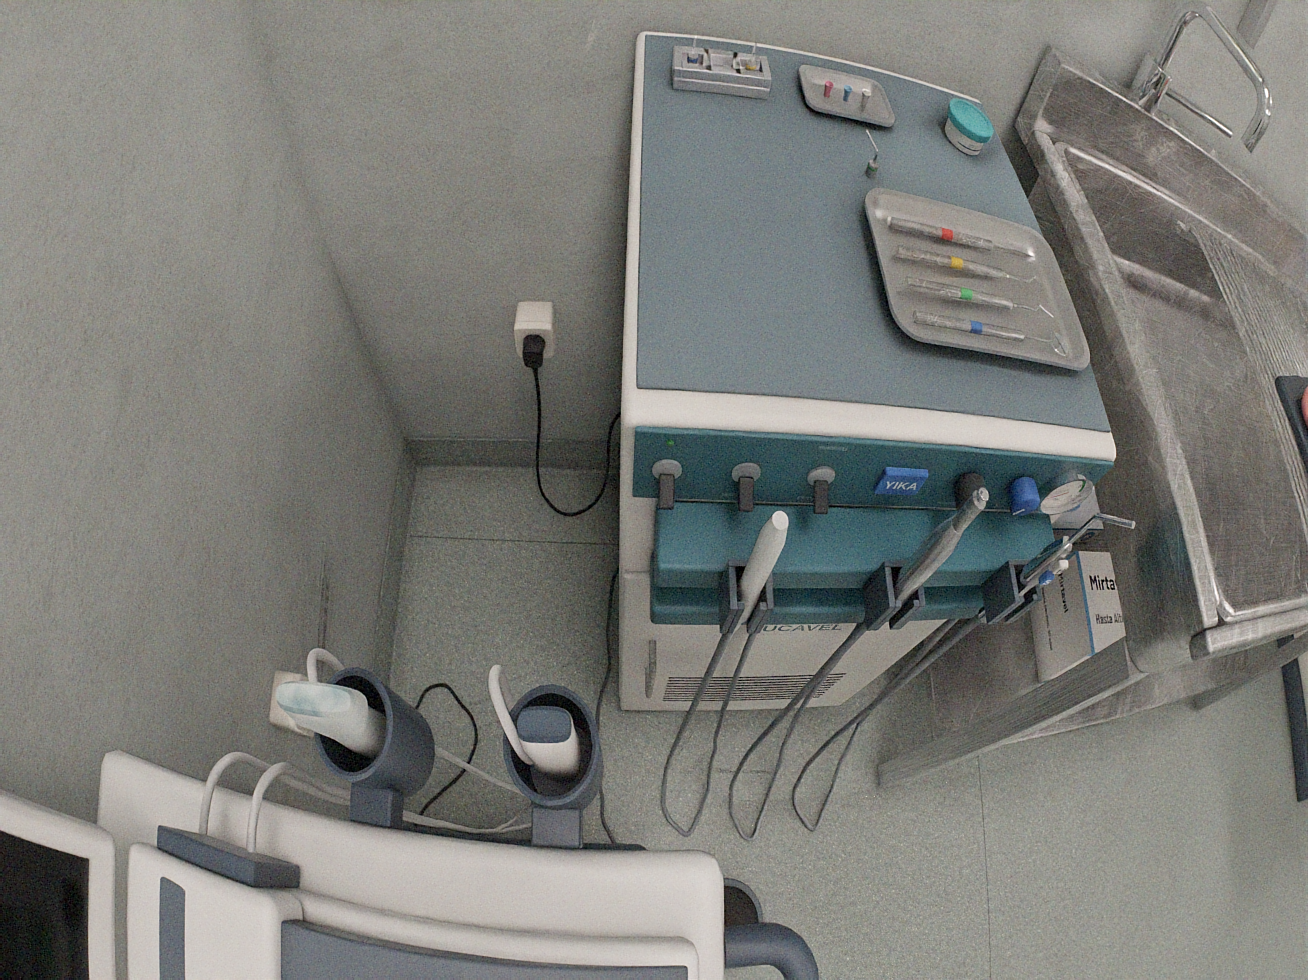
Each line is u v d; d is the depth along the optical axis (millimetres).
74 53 240
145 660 426
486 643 1204
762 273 457
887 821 1132
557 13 589
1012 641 1048
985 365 448
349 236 814
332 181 730
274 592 710
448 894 293
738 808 1127
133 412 411
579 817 327
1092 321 572
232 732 582
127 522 406
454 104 669
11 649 240
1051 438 434
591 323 1009
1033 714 675
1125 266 736
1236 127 549
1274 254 655
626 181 787
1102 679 546
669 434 407
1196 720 1242
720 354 423
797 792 1146
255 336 640
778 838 1109
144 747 410
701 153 507
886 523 493
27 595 264
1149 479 485
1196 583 390
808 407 418
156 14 334
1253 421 665
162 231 425
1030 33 558
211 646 552
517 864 306
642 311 432
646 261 450
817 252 472
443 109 672
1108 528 552
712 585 489
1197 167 584
